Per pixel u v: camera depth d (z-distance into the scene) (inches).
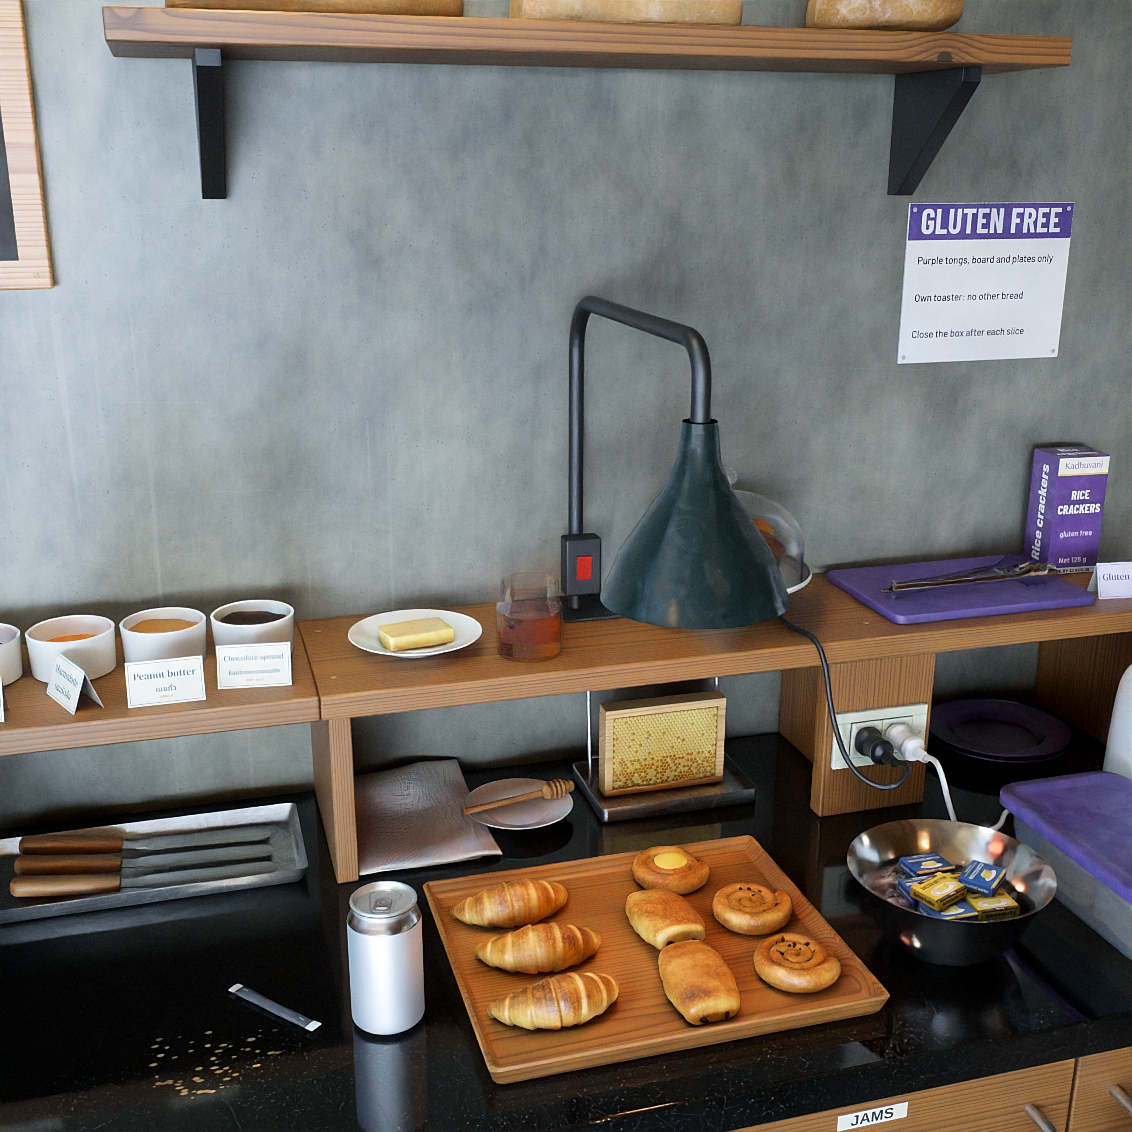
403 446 61.68
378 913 45.92
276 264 57.76
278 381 59.22
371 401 60.66
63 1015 48.05
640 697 69.09
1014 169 66.44
